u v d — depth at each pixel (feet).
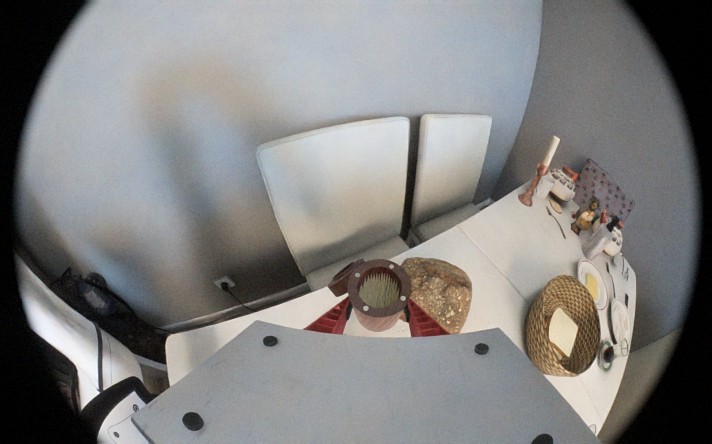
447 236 1.614
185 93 1.010
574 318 0.815
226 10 0.717
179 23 0.565
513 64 2.243
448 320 0.924
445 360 0.175
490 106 2.757
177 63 0.800
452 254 1.477
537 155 3.555
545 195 1.915
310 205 1.886
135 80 0.623
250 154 1.702
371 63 1.605
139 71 0.602
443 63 1.870
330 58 1.425
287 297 3.642
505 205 1.911
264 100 1.437
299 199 1.798
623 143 1.288
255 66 1.193
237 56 1.057
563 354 0.604
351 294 0.486
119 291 1.473
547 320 0.849
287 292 3.527
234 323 1.057
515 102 3.006
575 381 0.451
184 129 1.194
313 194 1.836
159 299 2.074
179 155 1.299
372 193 2.183
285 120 1.658
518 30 1.690
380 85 1.817
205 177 1.583
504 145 3.900
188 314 2.654
